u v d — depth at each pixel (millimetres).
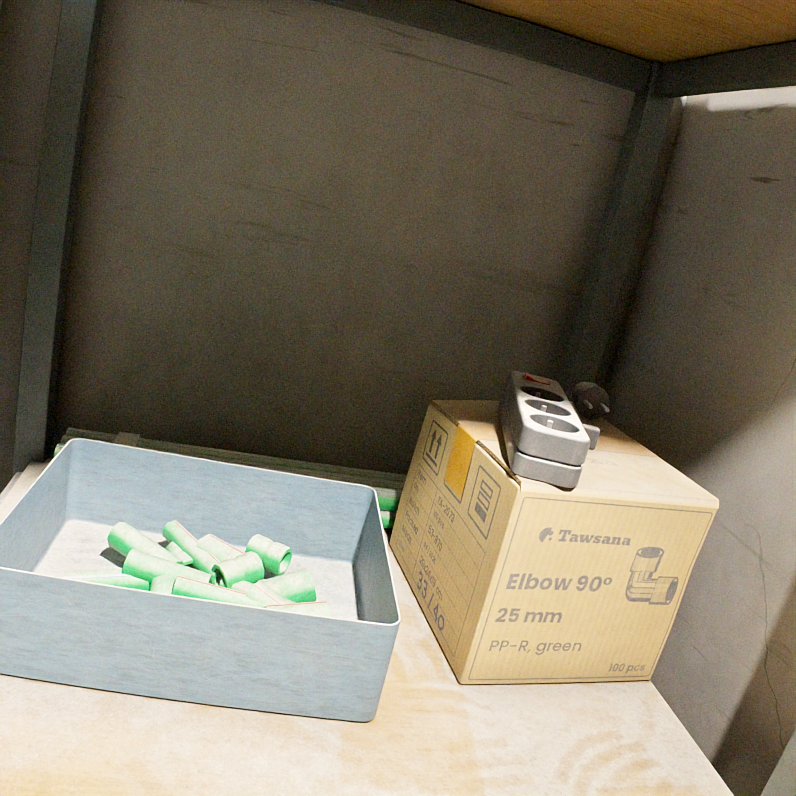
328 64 801
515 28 769
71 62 697
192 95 786
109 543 641
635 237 861
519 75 841
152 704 506
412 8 745
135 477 708
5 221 791
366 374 924
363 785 479
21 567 584
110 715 486
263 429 923
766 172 719
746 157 754
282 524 741
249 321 877
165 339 866
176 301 854
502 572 578
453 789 493
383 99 824
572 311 947
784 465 642
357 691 527
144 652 498
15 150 770
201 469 713
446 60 822
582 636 625
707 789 538
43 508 624
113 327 850
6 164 772
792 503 625
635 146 827
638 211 852
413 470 782
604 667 644
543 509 568
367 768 495
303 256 864
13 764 424
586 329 887
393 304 902
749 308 721
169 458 706
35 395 794
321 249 866
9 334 830
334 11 784
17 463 814
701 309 800
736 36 631
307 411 926
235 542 741
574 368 901
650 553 614
